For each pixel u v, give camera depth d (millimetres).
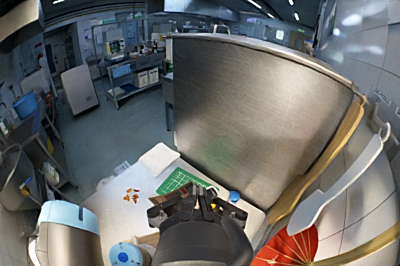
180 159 760
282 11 3625
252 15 6021
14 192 294
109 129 2043
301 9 2518
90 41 2986
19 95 1238
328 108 244
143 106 2584
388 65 68
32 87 1575
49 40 3926
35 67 1901
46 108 1410
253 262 241
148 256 306
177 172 693
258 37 6589
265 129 390
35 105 953
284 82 293
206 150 619
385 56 72
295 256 126
